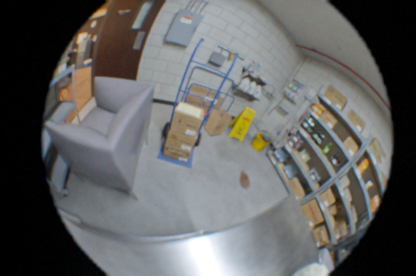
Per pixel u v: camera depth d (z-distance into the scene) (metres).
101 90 0.482
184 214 0.796
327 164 1.053
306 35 0.893
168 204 0.798
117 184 0.409
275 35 1.282
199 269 0.063
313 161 1.583
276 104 2.507
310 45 1.090
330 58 0.824
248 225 0.138
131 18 0.468
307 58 1.565
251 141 2.298
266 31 1.220
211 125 1.713
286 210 0.189
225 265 0.075
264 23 1.084
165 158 1.124
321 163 1.421
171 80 1.581
